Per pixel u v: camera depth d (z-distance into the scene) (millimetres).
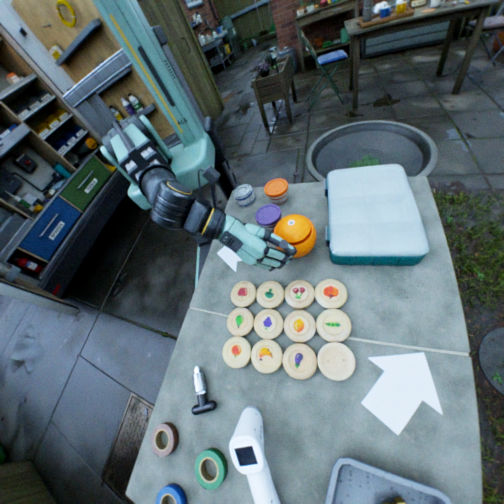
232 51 5778
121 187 2156
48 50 1263
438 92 1695
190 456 335
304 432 299
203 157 621
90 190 1979
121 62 533
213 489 294
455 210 1095
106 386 1375
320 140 826
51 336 1954
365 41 2470
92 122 673
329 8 2307
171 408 397
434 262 354
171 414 390
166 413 395
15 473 1020
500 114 1293
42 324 2147
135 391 1273
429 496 198
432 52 2153
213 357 427
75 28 1118
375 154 760
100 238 2628
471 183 1131
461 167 1215
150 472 339
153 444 352
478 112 1390
